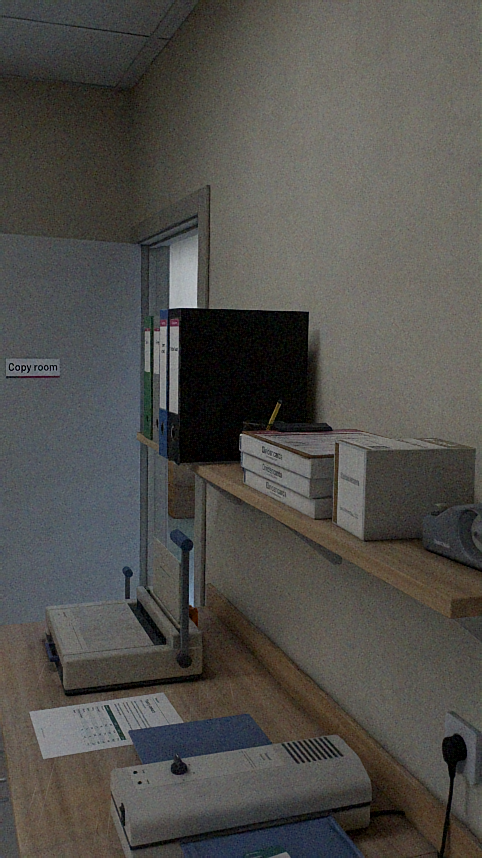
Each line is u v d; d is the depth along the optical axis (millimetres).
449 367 1305
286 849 1236
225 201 2331
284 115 1916
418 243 1384
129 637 1979
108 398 3343
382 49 1485
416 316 1394
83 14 2649
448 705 1325
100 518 3377
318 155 1747
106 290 3292
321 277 1744
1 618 3204
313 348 1789
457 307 1282
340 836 1264
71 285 3216
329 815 1326
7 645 2140
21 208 3388
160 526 3553
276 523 2011
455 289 1286
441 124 1313
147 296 3428
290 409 1759
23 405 3165
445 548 999
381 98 1491
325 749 1413
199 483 2570
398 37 1432
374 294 1529
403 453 1083
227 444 1715
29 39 2882
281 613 1992
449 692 1322
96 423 3327
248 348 1710
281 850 1206
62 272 3192
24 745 1624
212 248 2452
